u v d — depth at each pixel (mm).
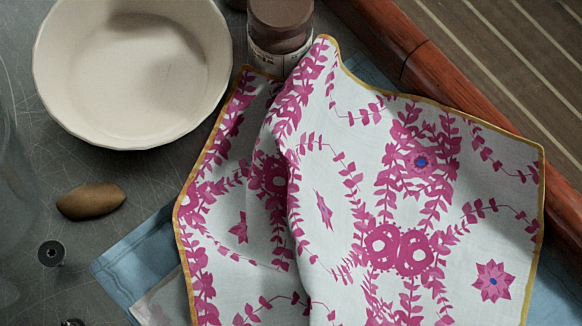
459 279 639
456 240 647
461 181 657
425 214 648
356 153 665
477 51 1727
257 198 636
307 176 631
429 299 634
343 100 671
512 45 1732
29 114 674
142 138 665
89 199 639
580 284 643
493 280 640
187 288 605
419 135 669
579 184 1652
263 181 637
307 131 636
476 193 655
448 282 638
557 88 1707
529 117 1689
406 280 640
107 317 630
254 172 637
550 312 636
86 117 670
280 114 622
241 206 652
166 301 631
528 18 1749
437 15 1748
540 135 1679
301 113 628
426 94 662
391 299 635
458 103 641
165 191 658
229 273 609
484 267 643
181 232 620
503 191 643
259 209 637
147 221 650
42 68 654
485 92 1702
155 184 660
